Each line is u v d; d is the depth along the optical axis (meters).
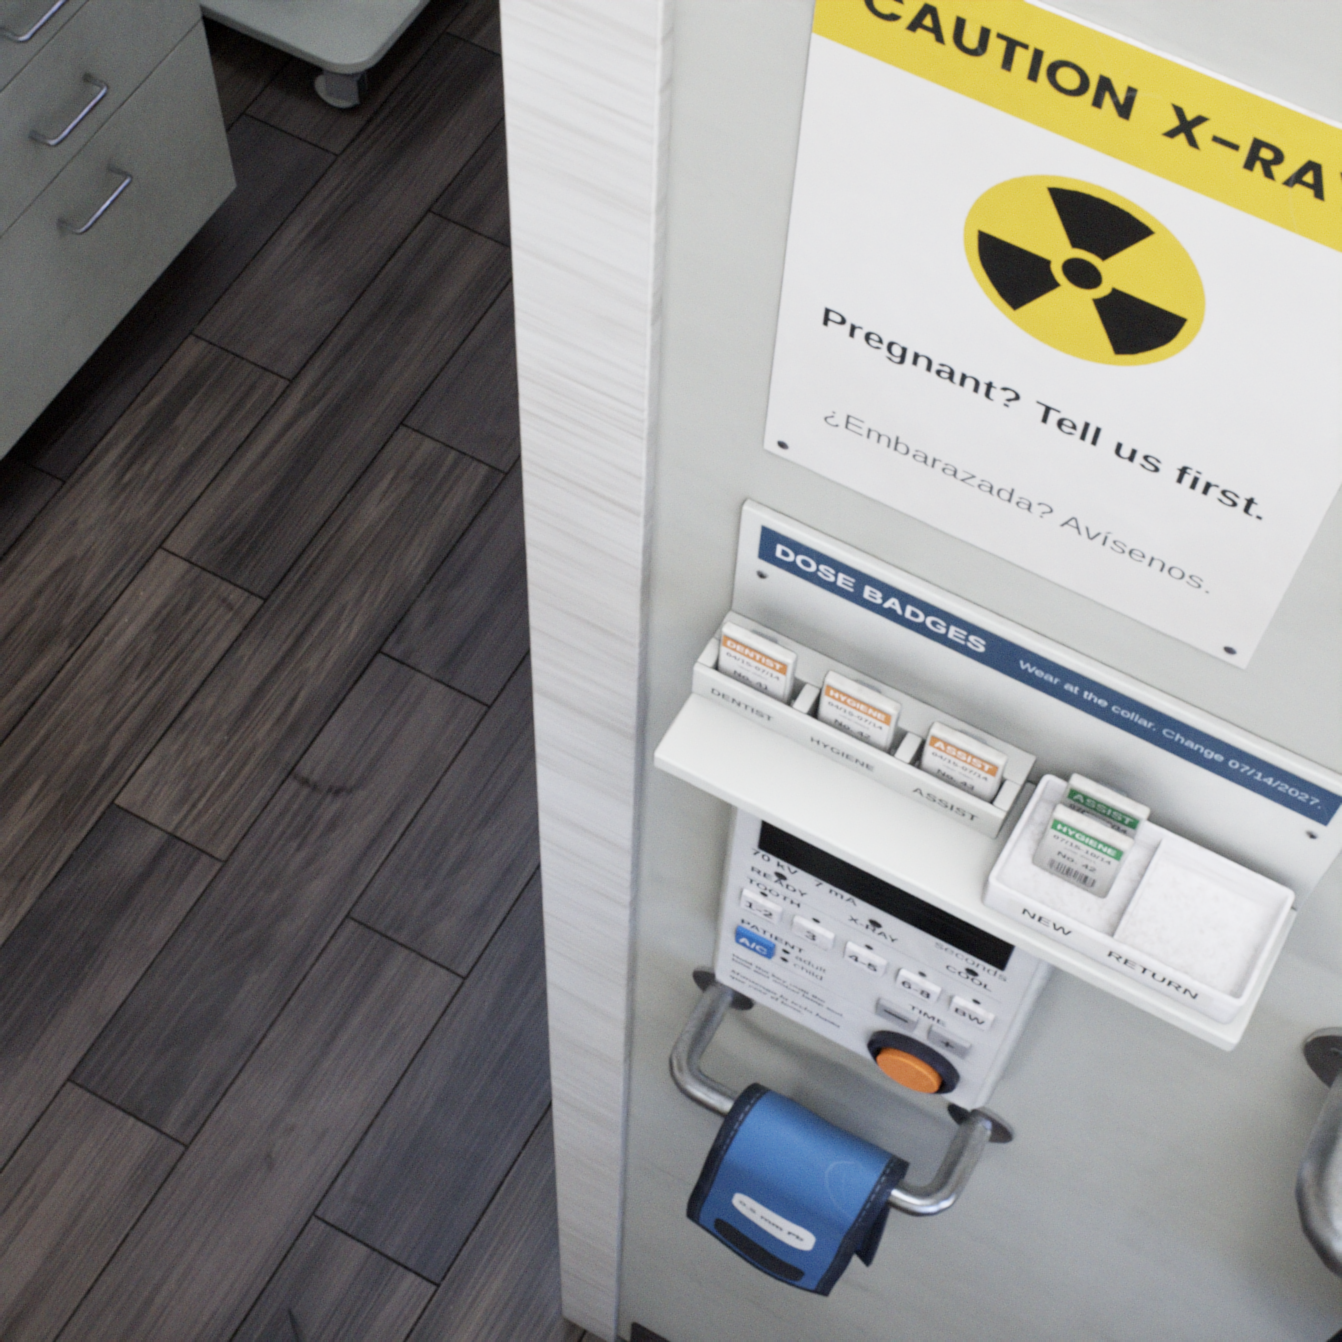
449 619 2.750
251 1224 2.391
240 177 3.071
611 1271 2.087
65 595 2.751
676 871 1.288
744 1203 1.413
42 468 2.838
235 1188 2.409
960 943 1.088
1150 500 0.801
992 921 0.960
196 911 2.559
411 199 3.062
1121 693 0.901
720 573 0.995
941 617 0.921
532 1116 2.456
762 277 0.813
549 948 1.464
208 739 2.663
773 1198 1.373
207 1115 2.446
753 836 1.111
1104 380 0.762
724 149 0.767
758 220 0.788
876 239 0.762
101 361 2.919
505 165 3.095
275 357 2.930
